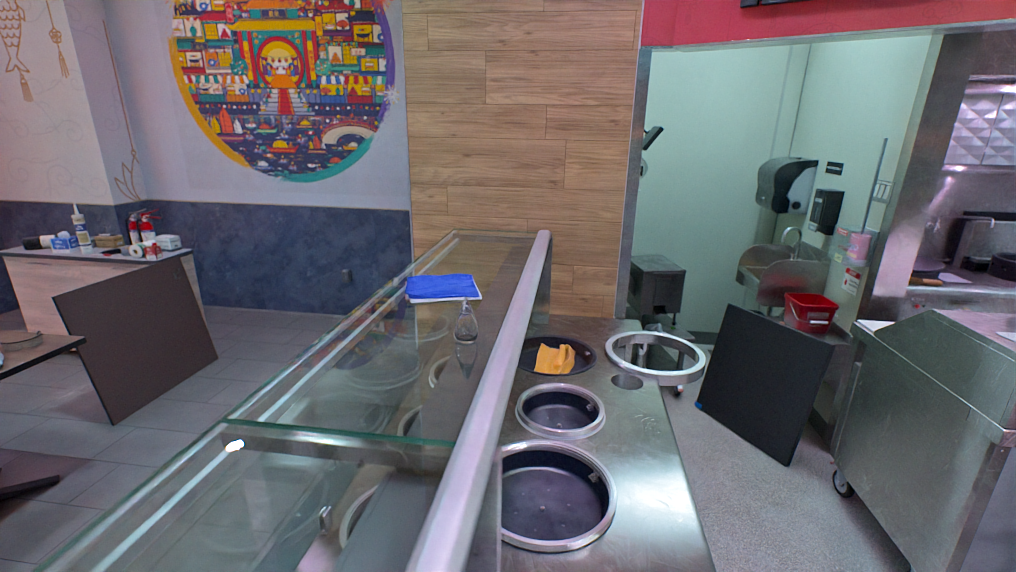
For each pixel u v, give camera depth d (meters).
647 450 1.455
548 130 2.218
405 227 4.304
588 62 2.104
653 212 3.889
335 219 4.376
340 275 4.549
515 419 1.598
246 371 3.607
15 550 2.088
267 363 3.730
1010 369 1.510
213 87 4.161
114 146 4.244
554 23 2.075
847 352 2.703
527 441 1.444
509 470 1.428
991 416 1.567
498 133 2.254
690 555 1.101
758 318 2.878
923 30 1.578
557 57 2.116
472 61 2.171
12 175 4.324
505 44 2.129
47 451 2.709
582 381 1.842
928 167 2.300
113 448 2.743
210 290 4.810
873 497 2.128
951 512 1.703
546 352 2.180
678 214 3.866
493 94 2.202
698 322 4.125
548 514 1.281
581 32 2.071
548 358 2.097
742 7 1.828
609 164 2.227
